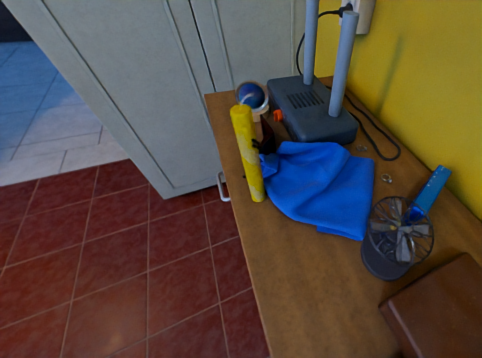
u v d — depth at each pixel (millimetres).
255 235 365
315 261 347
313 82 601
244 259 1037
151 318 857
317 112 508
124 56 652
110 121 755
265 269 331
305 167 442
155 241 1050
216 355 806
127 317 852
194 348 812
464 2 364
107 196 1178
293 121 482
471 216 435
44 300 860
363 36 604
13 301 848
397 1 477
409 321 264
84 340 796
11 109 1538
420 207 327
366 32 578
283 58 876
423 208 356
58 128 1465
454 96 422
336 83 444
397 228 295
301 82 594
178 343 817
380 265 341
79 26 569
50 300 862
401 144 562
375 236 373
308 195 396
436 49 428
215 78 812
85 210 1115
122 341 805
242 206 398
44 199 1131
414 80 494
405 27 477
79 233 1038
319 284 325
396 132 590
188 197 1224
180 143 933
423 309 274
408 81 509
